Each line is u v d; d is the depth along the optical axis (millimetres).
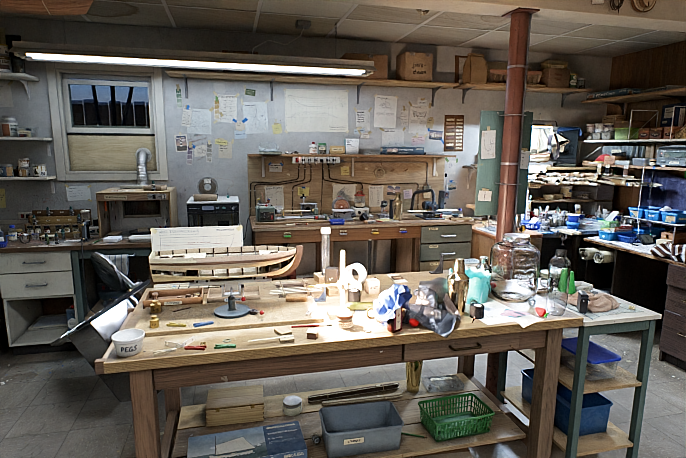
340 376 2988
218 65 3236
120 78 3652
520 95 2380
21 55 2937
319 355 1667
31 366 3085
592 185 4426
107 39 3514
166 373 1544
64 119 3557
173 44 3630
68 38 3452
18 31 3368
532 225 3920
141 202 3622
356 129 4099
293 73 3889
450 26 3501
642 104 4278
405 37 3862
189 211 3410
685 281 3010
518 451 2262
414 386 2367
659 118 4114
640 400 2041
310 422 2115
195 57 3164
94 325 2235
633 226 4034
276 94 3885
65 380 2906
